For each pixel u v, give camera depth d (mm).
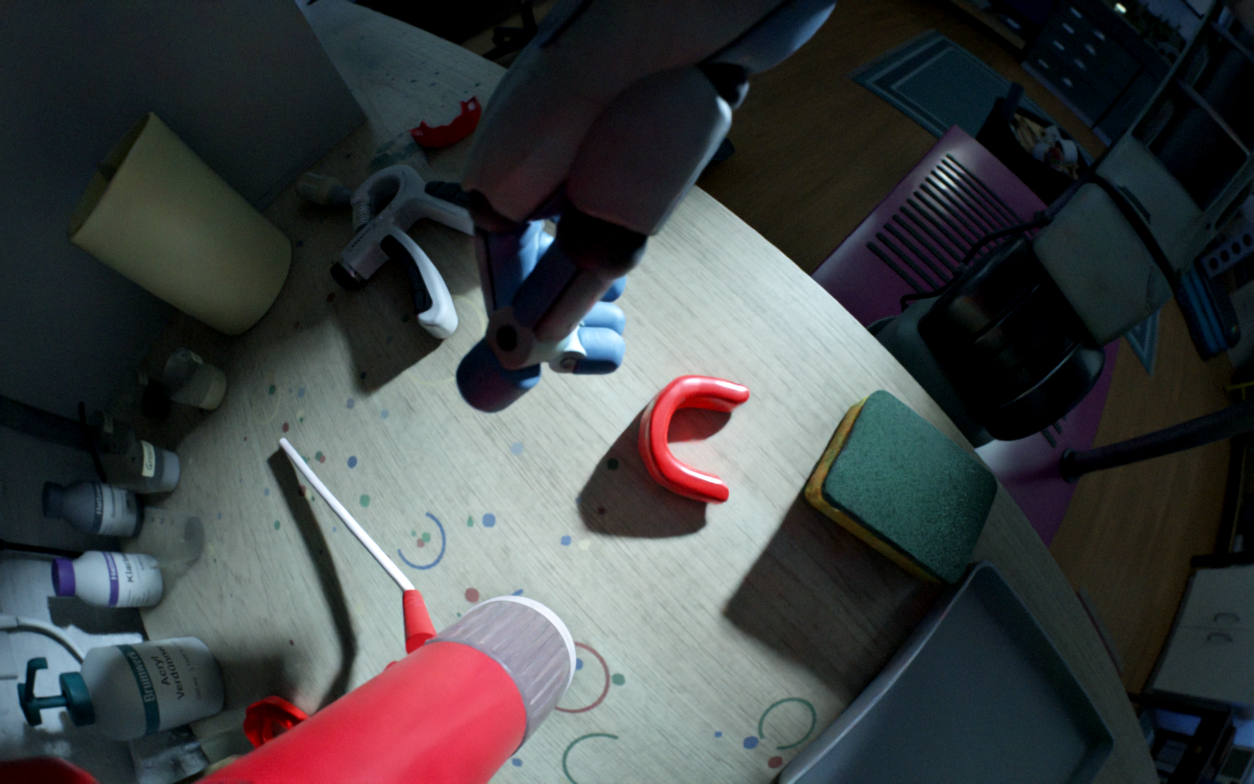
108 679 101
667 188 72
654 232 80
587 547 214
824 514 211
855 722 160
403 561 216
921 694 175
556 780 179
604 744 185
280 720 177
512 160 71
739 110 1403
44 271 132
